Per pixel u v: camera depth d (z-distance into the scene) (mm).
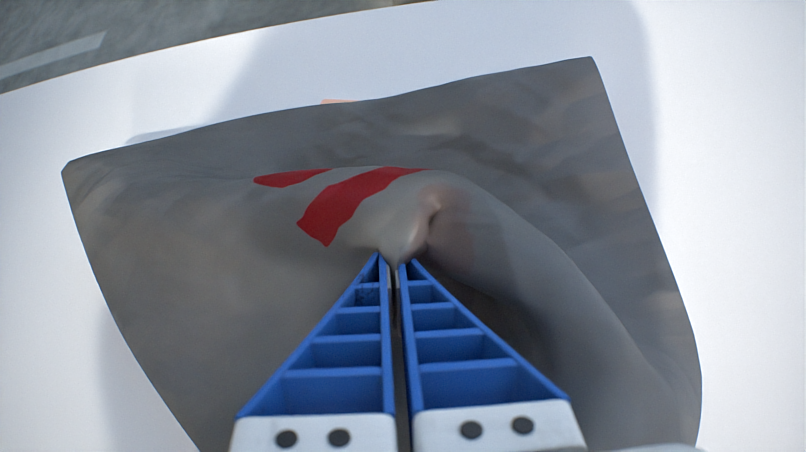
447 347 126
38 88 336
